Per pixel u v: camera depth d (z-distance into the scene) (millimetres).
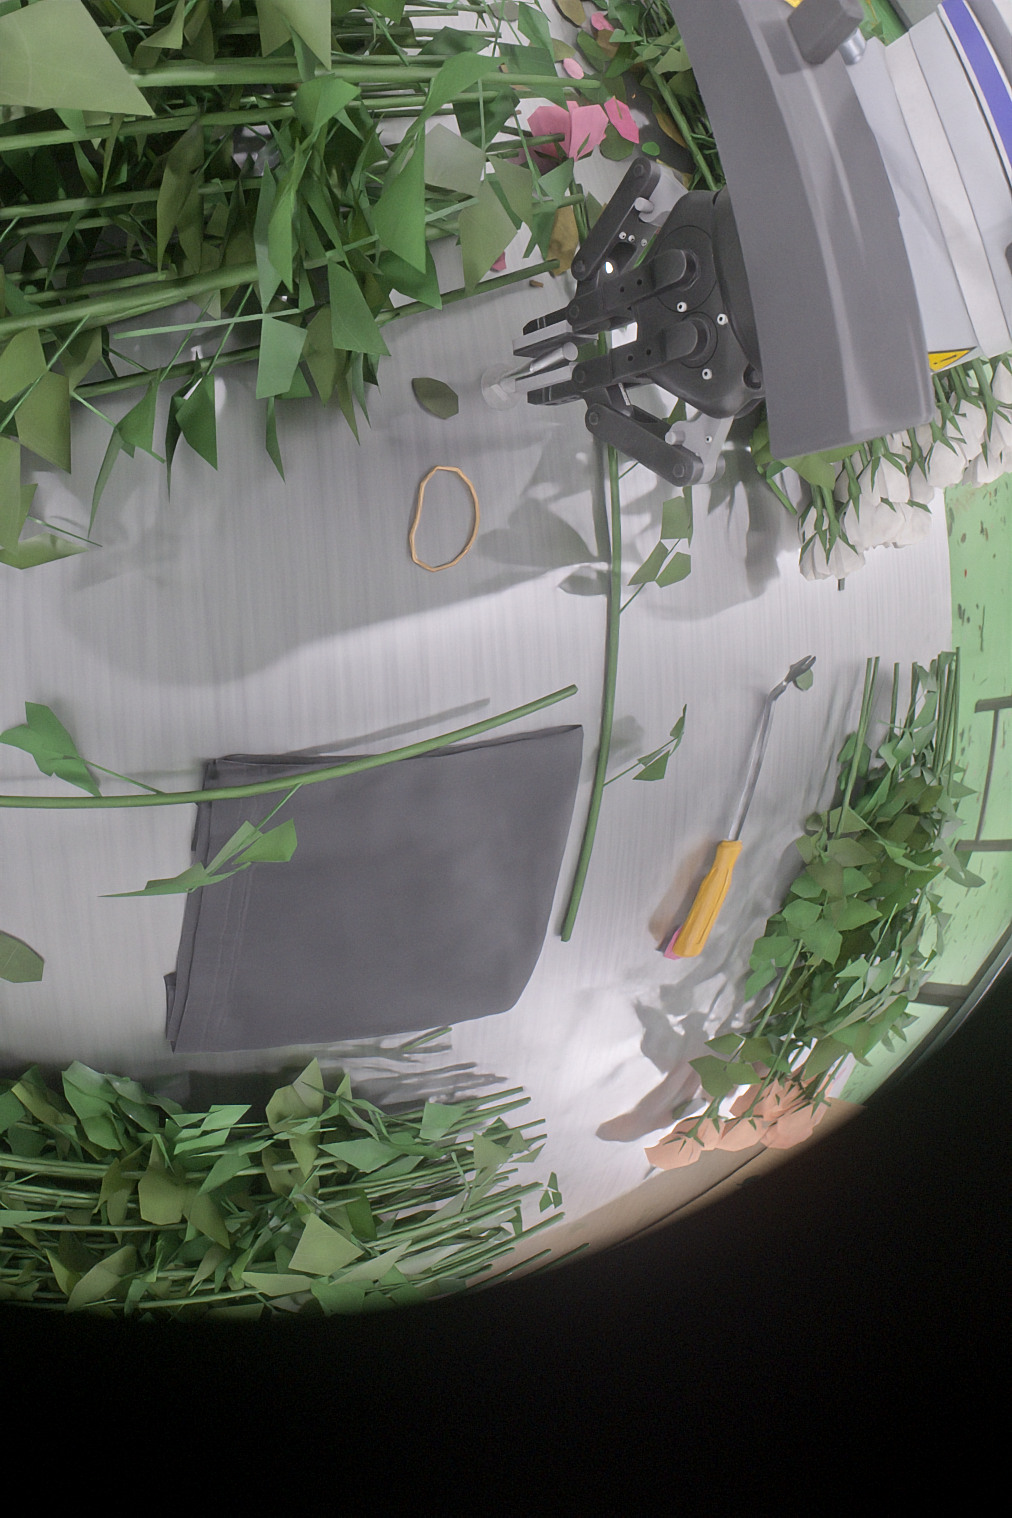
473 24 443
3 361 183
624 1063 119
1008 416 199
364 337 210
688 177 414
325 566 277
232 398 306
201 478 288
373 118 368
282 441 300
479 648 265
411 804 218
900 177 108
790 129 98
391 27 341
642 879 200
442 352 331
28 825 204
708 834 211
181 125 246
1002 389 229
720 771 232
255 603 266
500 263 358
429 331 335
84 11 166
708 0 122
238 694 246
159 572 266
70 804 179
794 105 99
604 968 169
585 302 255
